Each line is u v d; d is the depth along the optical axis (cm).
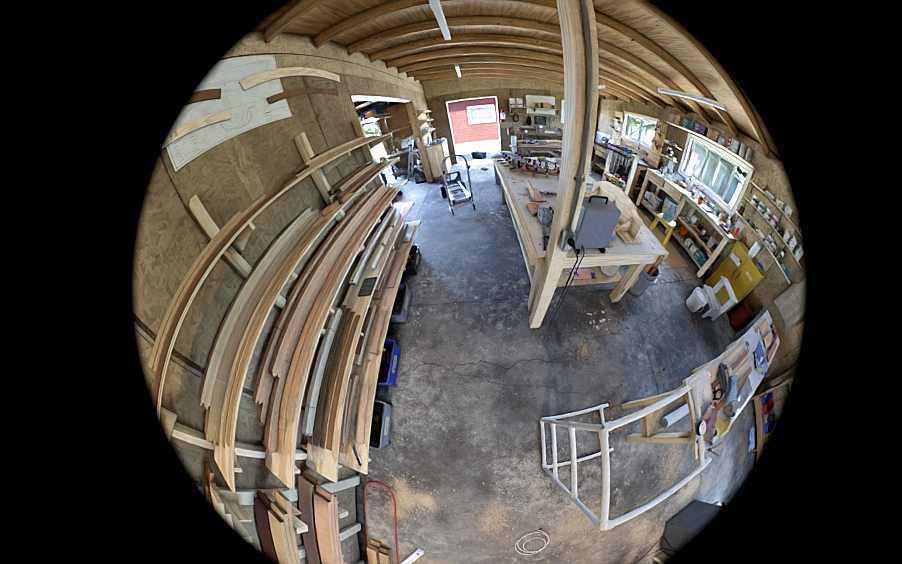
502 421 114.8
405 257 188.8
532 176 184.0
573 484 41.7
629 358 121.0
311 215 82.8
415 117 290.7
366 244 168.7
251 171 41.3
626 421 35.4
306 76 42.6
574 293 173.6
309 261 97.5
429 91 326.0
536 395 122.9
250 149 34.8
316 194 97.9
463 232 261.5
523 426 109.7
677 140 128.6
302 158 76.3
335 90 77.8
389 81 159.5
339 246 105.4
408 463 98.0
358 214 125.1
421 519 64.5
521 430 108.0
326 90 68.6
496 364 144.1
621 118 243.9
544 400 119.2
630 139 255.8
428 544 46.8
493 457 97.8
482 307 180.3
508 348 151.1
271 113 36.1
